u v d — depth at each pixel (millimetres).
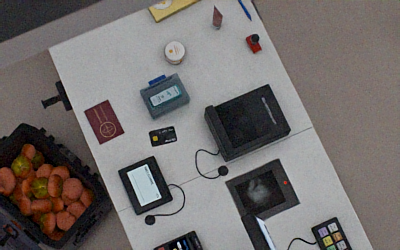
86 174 3381
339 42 3871
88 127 2776
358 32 3887
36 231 3313
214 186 2735
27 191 3451
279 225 2707
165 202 2698
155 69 2836
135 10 1062
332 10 3913
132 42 2860
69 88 2810
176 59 2796
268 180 2742
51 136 3419
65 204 3514
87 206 3471
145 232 2689
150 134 2774
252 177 2743
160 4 2872
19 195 3507
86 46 2851
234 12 2900
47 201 3414
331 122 3766
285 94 2826
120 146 2762
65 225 3420
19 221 3322
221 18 2777
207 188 2733
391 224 3650
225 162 2757
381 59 3854
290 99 2821
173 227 2695
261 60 2856
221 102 2812
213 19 2821
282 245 2690
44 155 3643
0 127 3717
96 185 3370
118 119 2786
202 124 2790
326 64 3840
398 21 3908
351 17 3906
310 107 3782
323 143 3739
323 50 3858
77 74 2824
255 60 2855
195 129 2784
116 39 2861
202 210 2713
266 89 2763
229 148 2671
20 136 3443
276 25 3884
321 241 2680
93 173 3674
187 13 2894
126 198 2716
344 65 3841
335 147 3736
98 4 999
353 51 3861
